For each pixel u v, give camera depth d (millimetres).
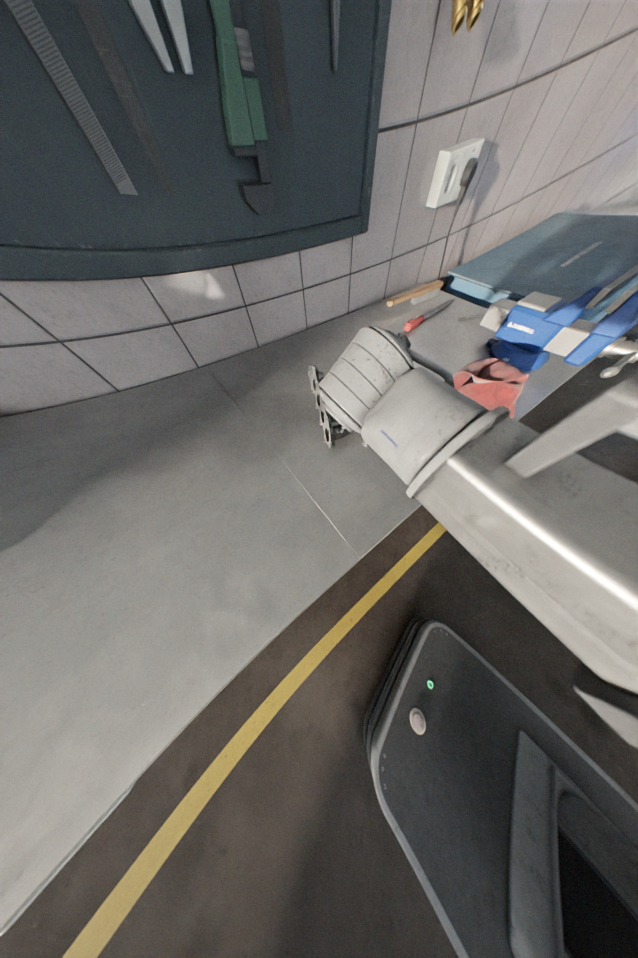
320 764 843
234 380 598
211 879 768
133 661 297
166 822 806
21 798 259
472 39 630
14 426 489
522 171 971
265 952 733
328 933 740
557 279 859
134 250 443
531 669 990
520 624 1065
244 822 799
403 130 621
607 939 552
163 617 319
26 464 444
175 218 454
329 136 524
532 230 1109
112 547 367
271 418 527
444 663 769
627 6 874
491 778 669
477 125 744
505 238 1167
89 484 425
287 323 711
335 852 780
